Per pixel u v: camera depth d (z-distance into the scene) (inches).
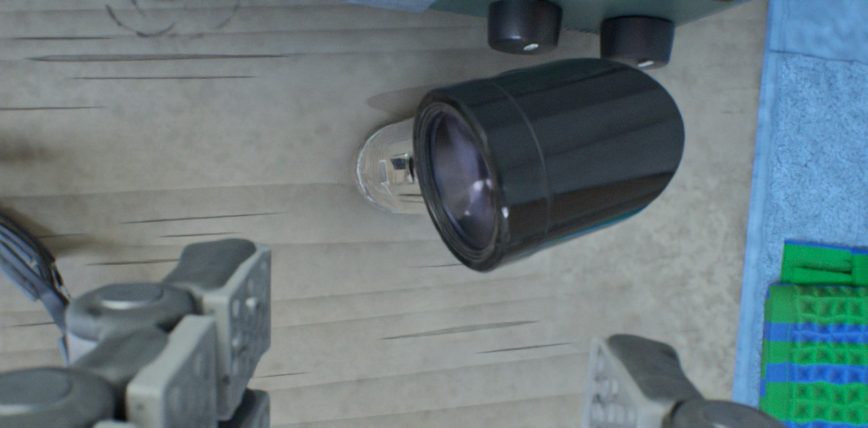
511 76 6.21
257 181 12.95
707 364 15.20
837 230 15.58
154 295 3.86
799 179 15.31
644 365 4.68
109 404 2.96
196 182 12.71
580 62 6.36
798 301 14.93
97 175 12.34
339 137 13.25
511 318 14.16
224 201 12.83
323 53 13.13
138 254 12.54
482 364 14.06
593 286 14.54
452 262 13.84
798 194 15.32
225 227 12.86
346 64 13.23
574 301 14.45
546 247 6.28
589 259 14.49
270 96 12.94
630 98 6.13
